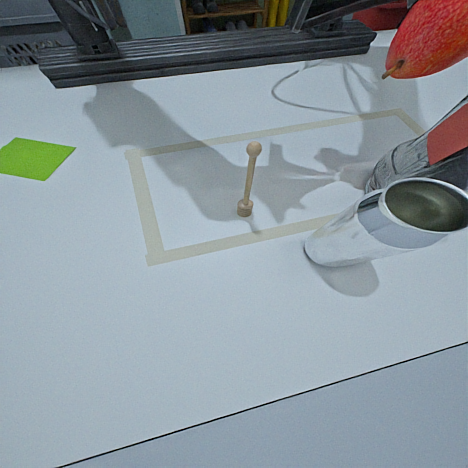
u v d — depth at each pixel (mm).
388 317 185
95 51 291
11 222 217
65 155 256
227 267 201
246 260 205
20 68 337
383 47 381
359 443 104
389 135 284
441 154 143
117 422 151
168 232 216
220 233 217
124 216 223
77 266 199
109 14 859
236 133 279
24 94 305
